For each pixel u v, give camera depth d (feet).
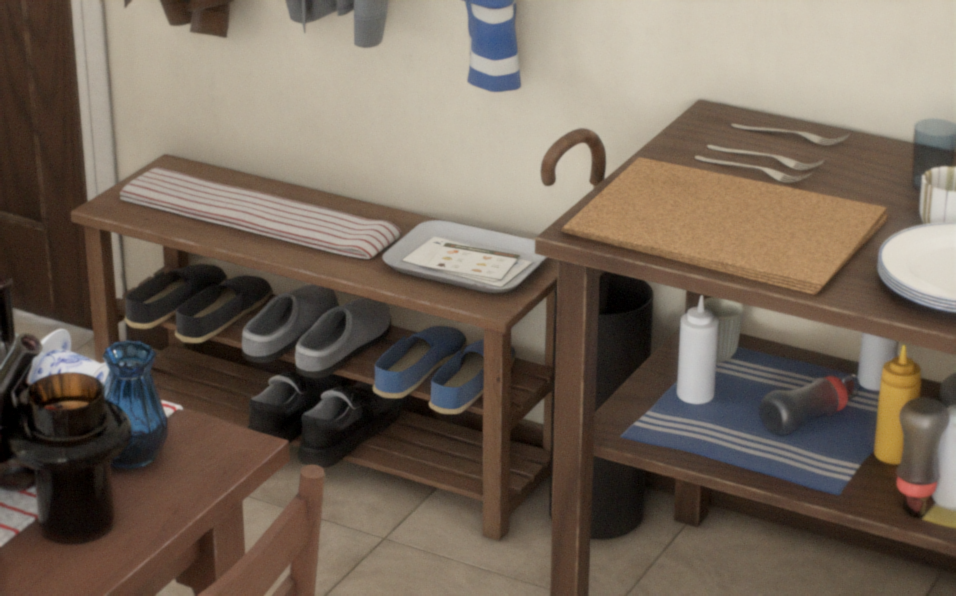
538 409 14.199
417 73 13.574
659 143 12.155
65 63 14.815
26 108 15.202
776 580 13.166
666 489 13.948
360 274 13.246
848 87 12.259
